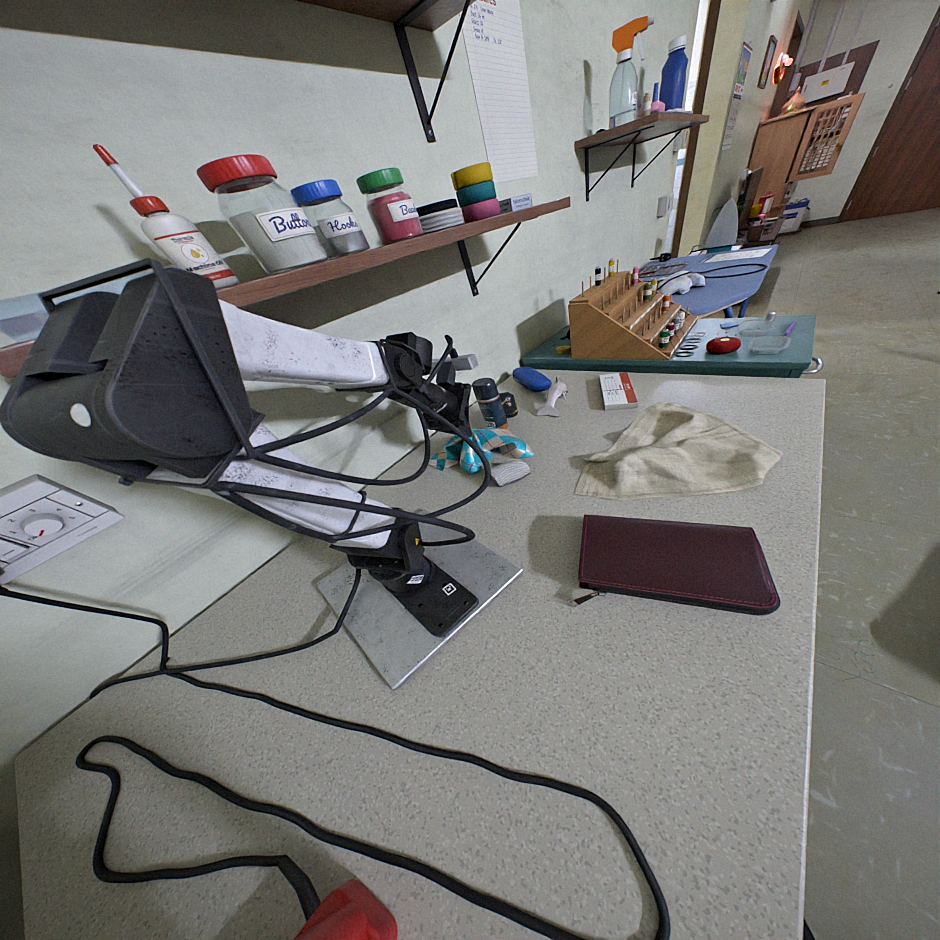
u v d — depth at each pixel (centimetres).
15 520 30.7
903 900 53.1
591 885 22.3
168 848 28.5
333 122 43.8
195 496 44.8
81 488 36.2
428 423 54.5
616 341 78.6
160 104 32.3
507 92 64.4
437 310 68.0
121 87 30.2
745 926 20.0
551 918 21.6
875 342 184.8
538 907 22.1
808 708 27.0
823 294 253.7
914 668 74.6
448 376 52.1
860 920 52.5
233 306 20.2
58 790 33.9
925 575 88.8
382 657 36.7
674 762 26.1
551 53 70.4
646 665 31.7
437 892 23.5
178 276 16.1
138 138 31.9
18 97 26.6
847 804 61.7
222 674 40.2
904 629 80.6
